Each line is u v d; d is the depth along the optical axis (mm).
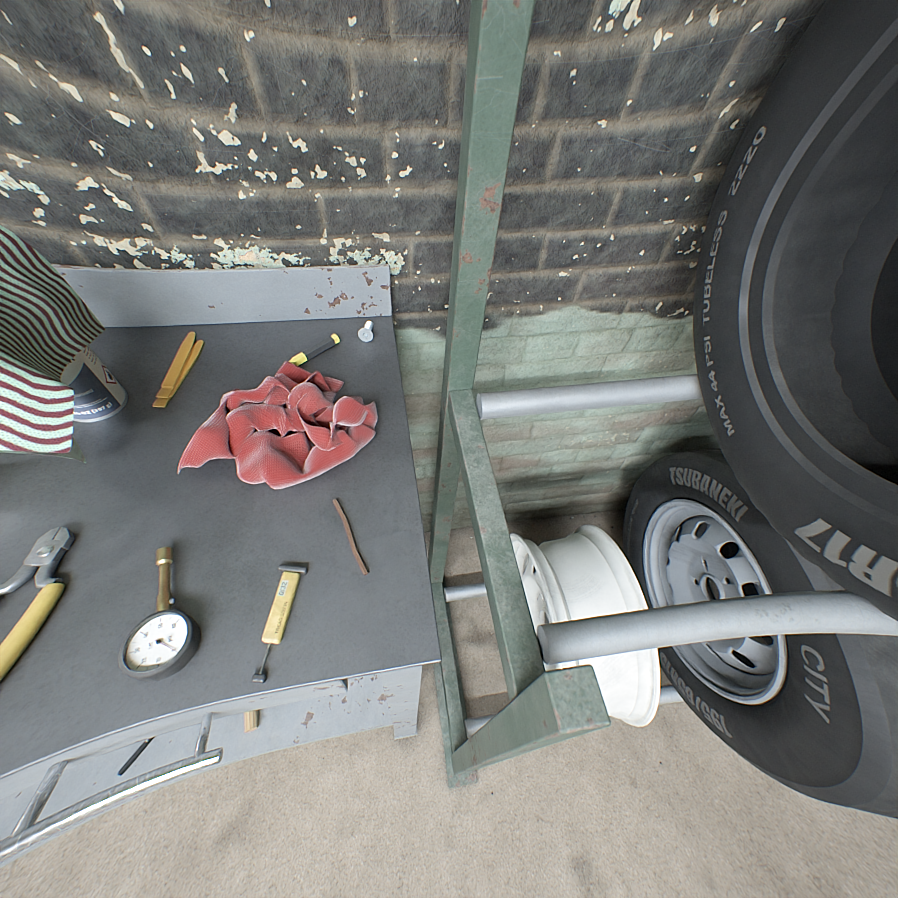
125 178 589
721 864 1143
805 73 529
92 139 561
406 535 545
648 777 1195
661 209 721
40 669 457
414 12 509
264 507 555
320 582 508
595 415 1132
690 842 1149
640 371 1027
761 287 575
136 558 513
